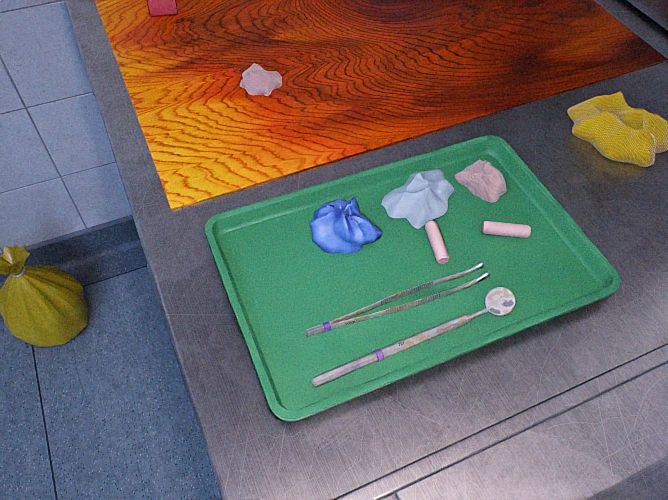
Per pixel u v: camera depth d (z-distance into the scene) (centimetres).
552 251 47.1
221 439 37.6
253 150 53.1
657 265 46.9
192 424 128.7
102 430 127.3
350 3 68.1
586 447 38.0
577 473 37.0
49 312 129.0
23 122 117.3
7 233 137.3
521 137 55.5
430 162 51.8
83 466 122.7
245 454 37.1
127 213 148.5
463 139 55.1
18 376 134.2
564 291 44.8
